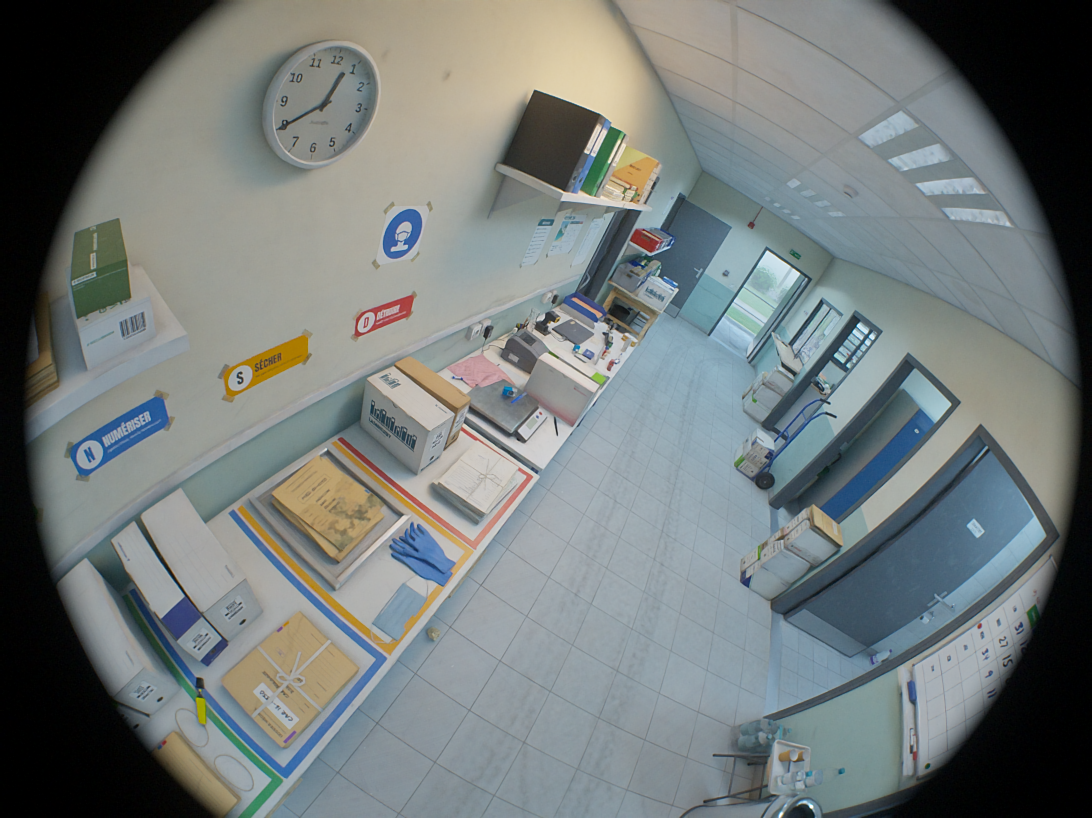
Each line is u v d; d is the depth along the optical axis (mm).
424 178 1079
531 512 2539
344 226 928
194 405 764
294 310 943
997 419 1376
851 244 3570
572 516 2655
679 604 2415
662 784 1434
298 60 462
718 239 6316
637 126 2284
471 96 984
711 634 2308
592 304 3430
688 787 1441
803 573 2514
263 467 1148
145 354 360
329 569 1065
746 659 2230
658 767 1511
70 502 432
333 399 1343
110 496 566
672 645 2149
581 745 1516
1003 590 871
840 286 4947
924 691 985
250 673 697
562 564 2326
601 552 2514
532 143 1280
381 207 1006
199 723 533
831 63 731
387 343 1471
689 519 3117
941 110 507
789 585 2591
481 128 1132
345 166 799
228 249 648
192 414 768
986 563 1649
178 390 695
